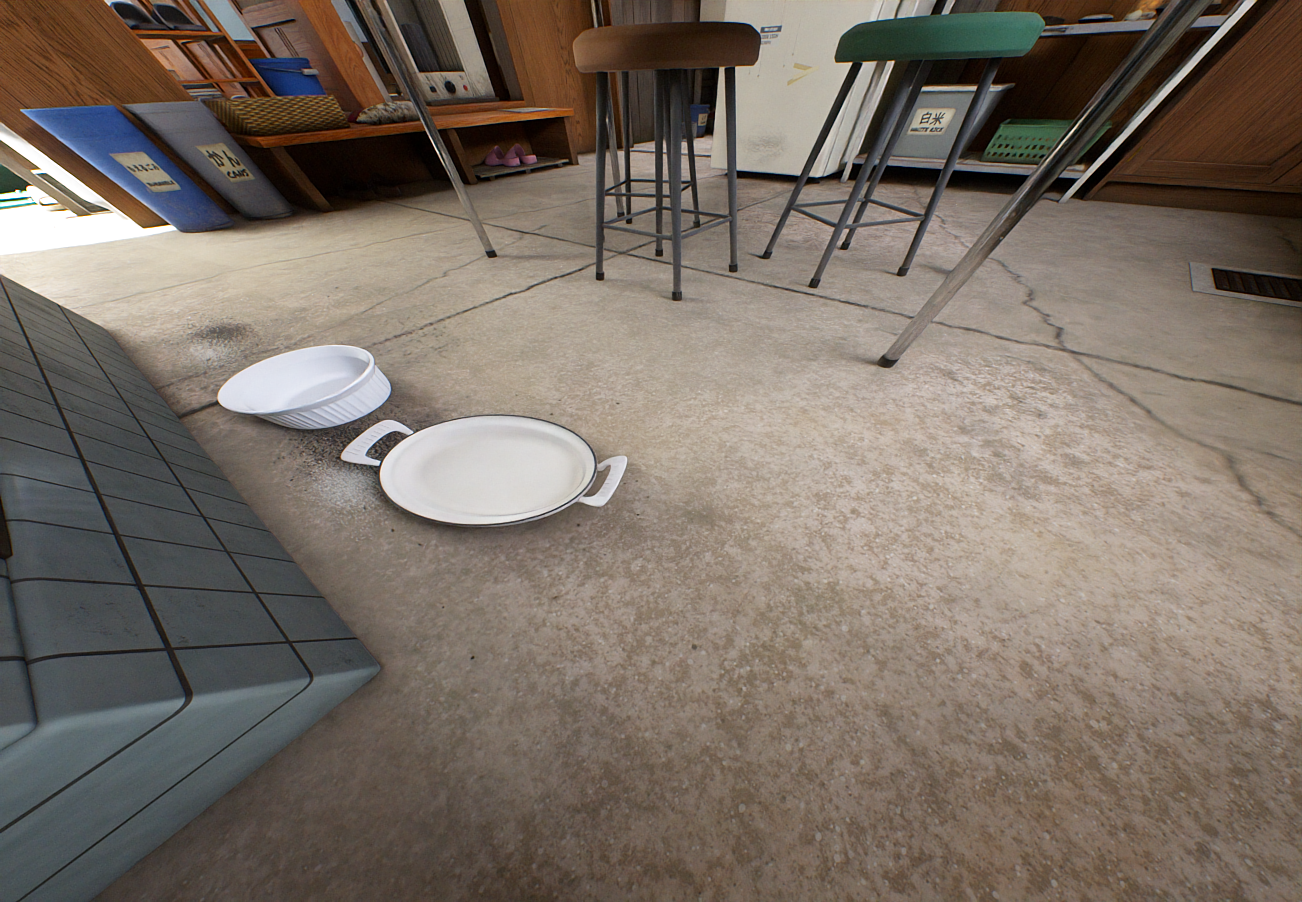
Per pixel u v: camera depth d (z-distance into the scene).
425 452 0.474
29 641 0.164
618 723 0.279
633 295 0.813
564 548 0.383
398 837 0.240
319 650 0.276
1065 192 1.336
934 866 0.226
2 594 0.172
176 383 0.616
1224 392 0.532
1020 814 0.240
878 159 1.413
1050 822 0.237
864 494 0.422
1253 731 0.266
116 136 1.031
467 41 1.733
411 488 0.426
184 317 0.794
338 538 0.398
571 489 0.431
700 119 2.557
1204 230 1.015
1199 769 0.253
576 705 0.288
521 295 0.829
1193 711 0.275
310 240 1.160
